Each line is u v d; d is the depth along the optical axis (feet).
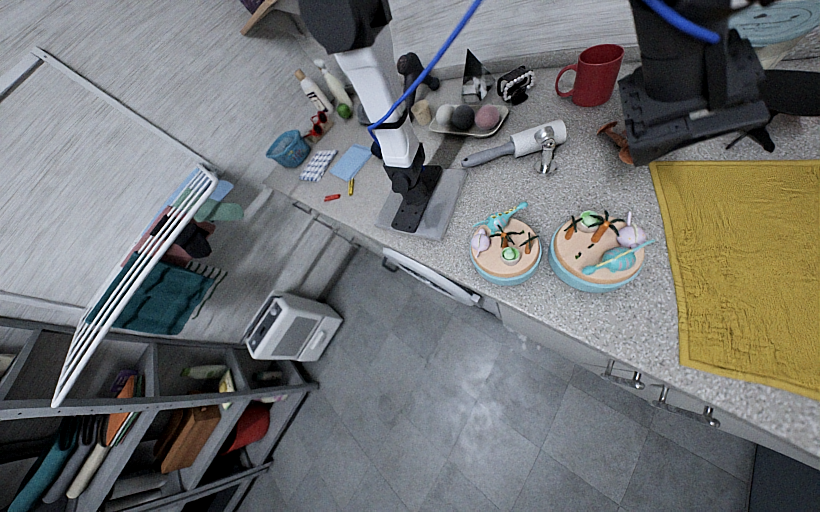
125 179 2.410
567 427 2.585
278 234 4.152
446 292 3.098
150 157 2.527
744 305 0.697
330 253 5.279
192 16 2.372
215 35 2.599
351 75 0.847
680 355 0.738
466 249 1.396
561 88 1.674
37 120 1.748
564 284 1.058
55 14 1.613
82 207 2.186
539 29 1.690
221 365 3.680
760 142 0.864
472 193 1.584
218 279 3.203
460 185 1.612
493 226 1.094
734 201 0.851
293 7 2.408
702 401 0.680
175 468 2.835
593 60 1.391
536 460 2.561
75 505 2.052
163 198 2.746
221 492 3.793
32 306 2.029
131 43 2.081
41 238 1.984
